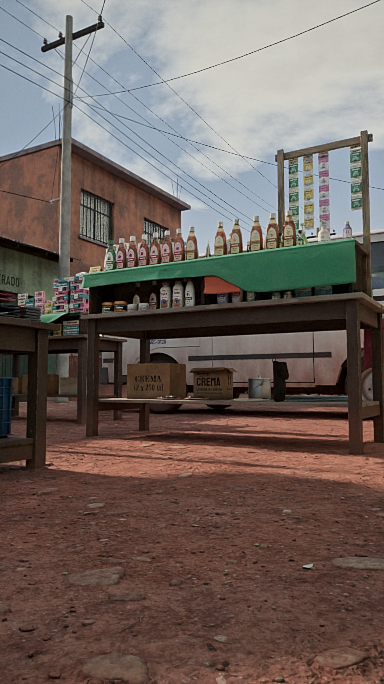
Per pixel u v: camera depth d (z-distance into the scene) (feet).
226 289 9.772
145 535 3.925
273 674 2.043
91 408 11.275
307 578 3.036
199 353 19.558
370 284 9.382
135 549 3.575
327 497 5.279
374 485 5.864
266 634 2.374
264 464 7.425
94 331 11.393
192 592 2.857
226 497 5.234
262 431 12.666
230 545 3.669
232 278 9.677
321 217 10.099
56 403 31.876
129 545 3.669
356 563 3.266
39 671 2.061
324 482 6.059
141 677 1.982
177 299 10.476
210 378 11.283
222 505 4.907
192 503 4.990
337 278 8.737
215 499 5.172
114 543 3.727
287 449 9.072
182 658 2.162
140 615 2.550
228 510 4.725
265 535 3.920
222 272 9.786
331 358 17.160
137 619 2.503
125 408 12.312
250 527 4.145
